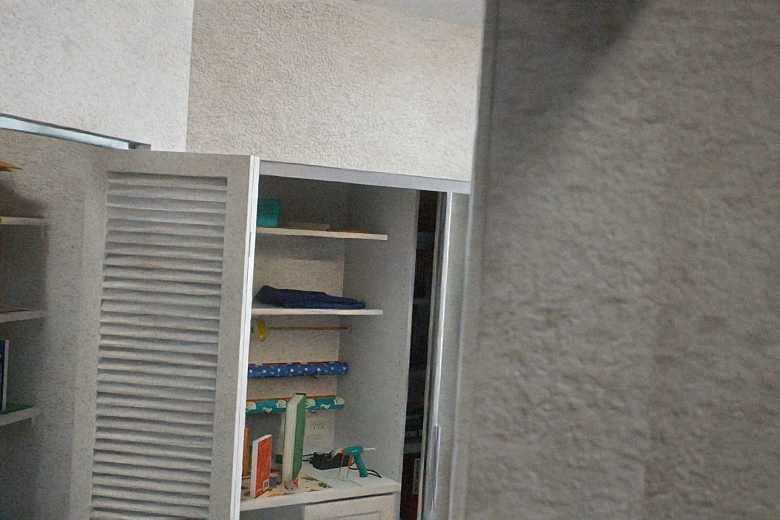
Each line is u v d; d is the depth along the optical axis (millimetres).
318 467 3651
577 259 652
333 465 3678
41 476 2718
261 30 2881
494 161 664
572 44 650
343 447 3871
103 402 2443
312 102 2995
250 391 3713
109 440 2460
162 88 2610
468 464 674
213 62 2801
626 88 642
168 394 2419
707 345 680
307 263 3820
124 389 2438
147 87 2530
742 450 675
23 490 2733
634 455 645
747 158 671
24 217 2699
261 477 3249
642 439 643
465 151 3348
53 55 2114
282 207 3741
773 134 666
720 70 674
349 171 3104
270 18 2896
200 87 2784
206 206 2399
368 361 3737
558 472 657
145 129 2535
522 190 660
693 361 682
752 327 672
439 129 3279
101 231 2429
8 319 2534
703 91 677
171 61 2650
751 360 672
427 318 4173
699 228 680
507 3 660
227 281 2385
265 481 3287
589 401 651
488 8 664
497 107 663
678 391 685
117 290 2448
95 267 2434
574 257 652
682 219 682
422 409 3856
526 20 657
